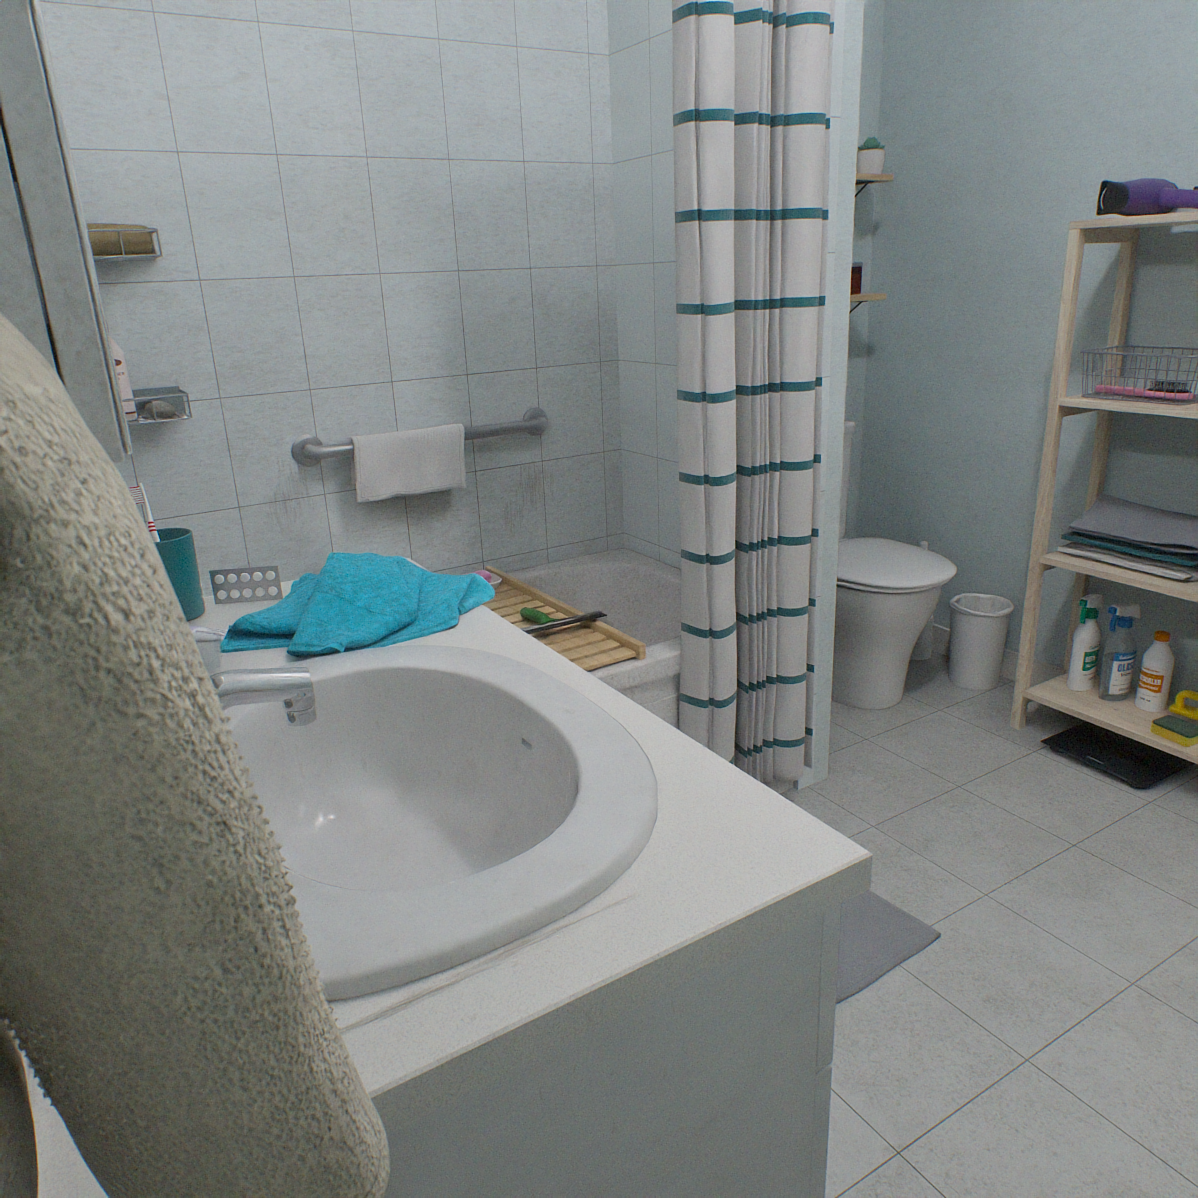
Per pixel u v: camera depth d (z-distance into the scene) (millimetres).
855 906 1833
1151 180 2074
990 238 2590
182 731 222
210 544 2118
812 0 1612
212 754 235
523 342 2397
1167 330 2242
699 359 1712
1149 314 2270
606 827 646
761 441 1845
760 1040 638
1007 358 2621
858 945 1731
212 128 1906
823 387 1968
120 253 1817
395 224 2150
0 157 367
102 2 1758
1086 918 1790
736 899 591
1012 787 2244
